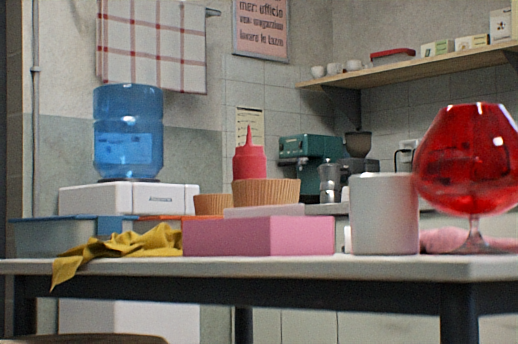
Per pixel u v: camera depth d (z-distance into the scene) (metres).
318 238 1.240
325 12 4.181
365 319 3.207
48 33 3.279
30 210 3.191
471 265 0.930
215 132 3.731
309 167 3.871
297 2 4.072
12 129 3.243
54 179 3.256
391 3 3.969
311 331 3.386
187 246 1.332
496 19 3.434
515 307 1.058
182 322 3.095
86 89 3.362
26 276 1.638
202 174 3.675
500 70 3.576
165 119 3.577
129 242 1.505
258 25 3.898
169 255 1.389
